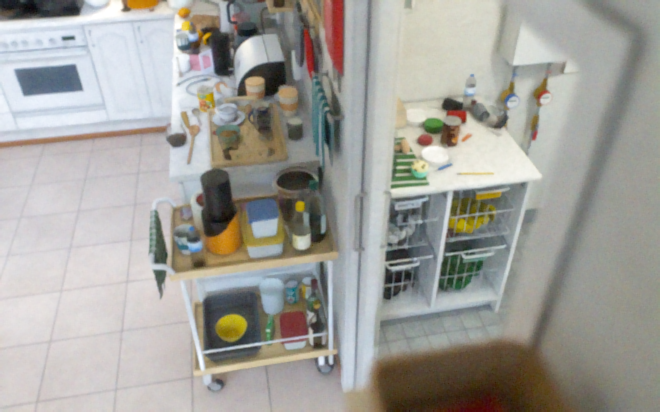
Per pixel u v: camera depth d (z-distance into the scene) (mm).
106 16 3679
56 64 3810
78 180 3868
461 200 2741
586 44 553
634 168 525
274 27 3542
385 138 1685
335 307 2645
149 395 2633
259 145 2543
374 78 1586
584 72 561
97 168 3972
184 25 3366
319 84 1993
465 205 2747
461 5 2585
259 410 2574
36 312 3004
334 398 2619
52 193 3762
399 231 2595
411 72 2748
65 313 2998
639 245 531
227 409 2578
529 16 648
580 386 661
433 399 682
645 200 516
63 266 3258
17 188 3804
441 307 2883
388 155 1847
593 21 538
